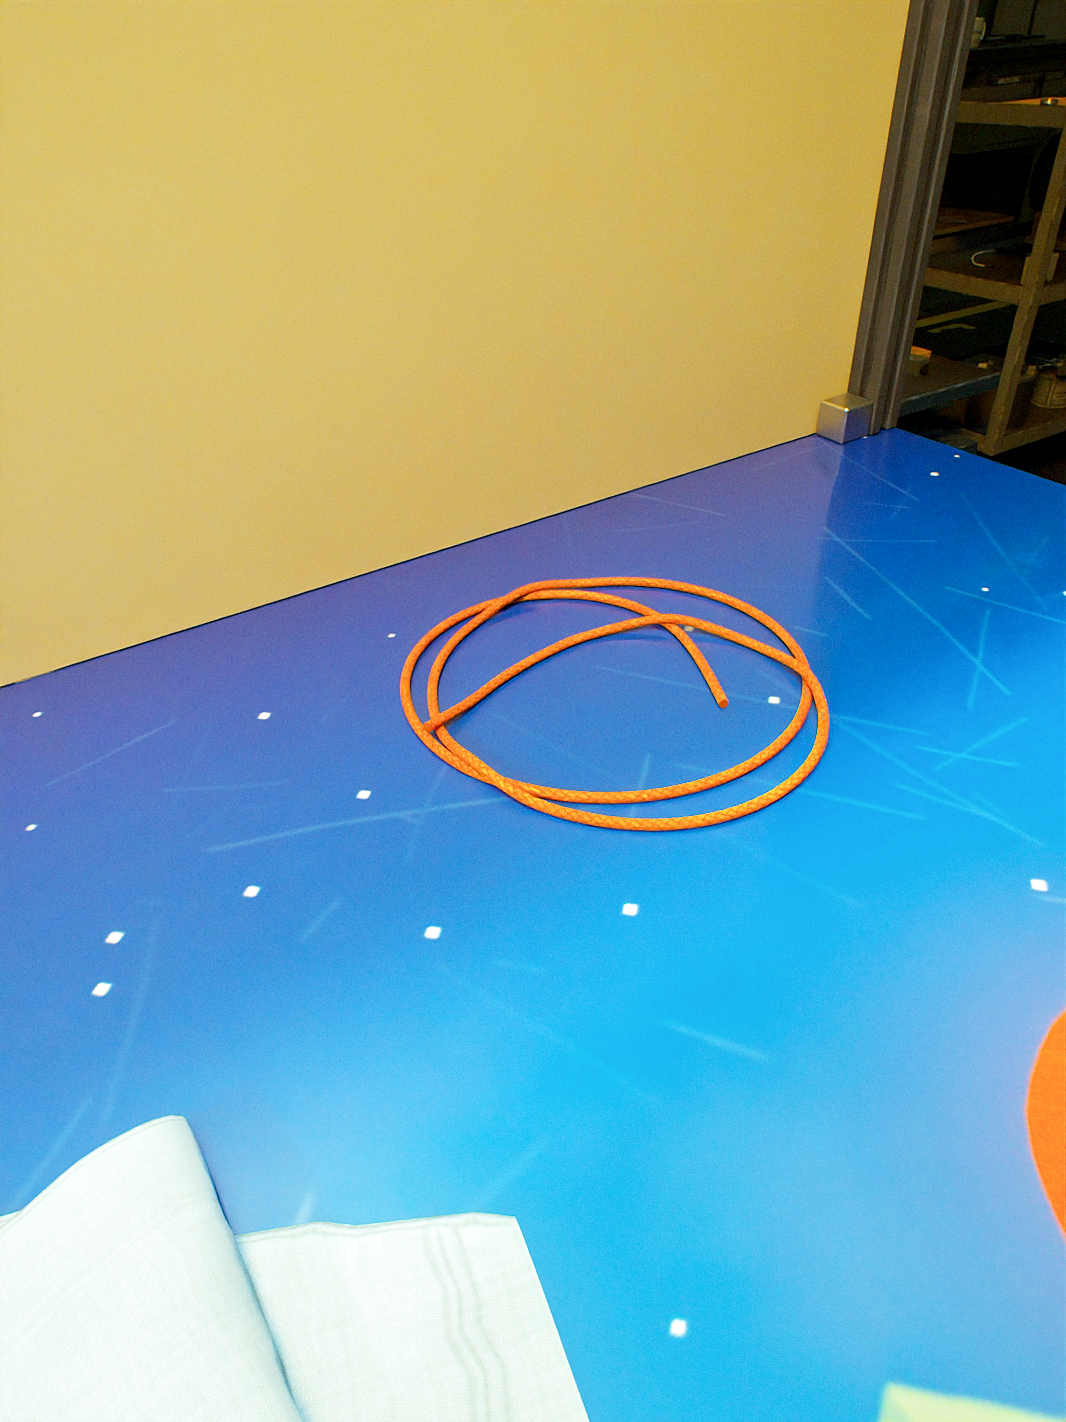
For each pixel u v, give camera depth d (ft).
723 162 1.870
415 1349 0.765
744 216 1.959
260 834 1.280
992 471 2.156
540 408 1.915
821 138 1.969
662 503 2.093
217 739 1.457
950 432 7.305
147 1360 0.713
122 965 1.107
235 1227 0.857
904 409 6.500
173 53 1.312
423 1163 0.898
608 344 1.930
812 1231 0.834
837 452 2.288
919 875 1.169
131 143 1.335
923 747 1.369
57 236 1.341
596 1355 0.763
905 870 1.177
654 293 1.930
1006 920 1.106
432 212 1.609
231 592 1.744
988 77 12.283
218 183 1.417
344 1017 1.036
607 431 2.035
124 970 1.101
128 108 1.314
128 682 1.598
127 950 1.125
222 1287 0.761
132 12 1.267
